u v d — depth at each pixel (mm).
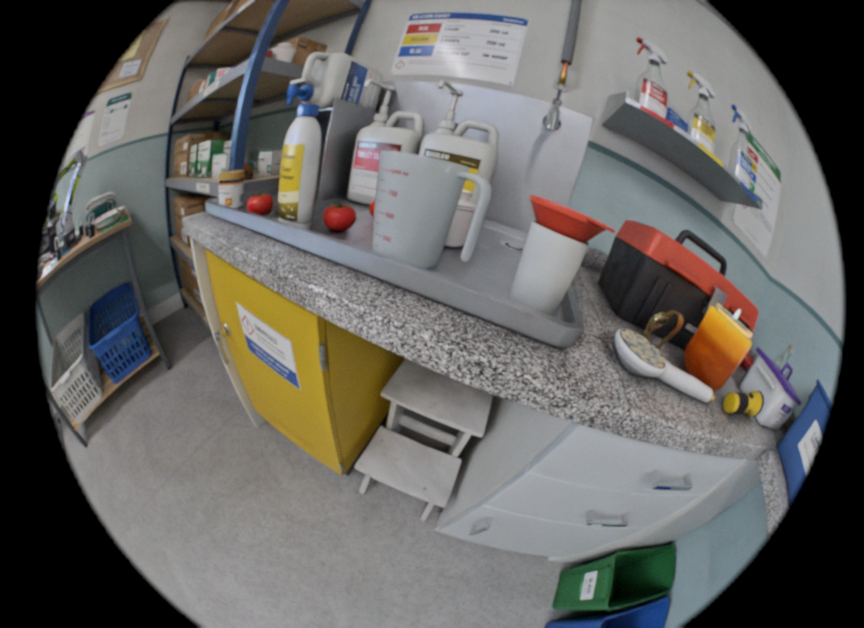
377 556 534
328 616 257
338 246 293
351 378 540
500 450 492
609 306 422
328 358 420
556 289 266
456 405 691
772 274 326
